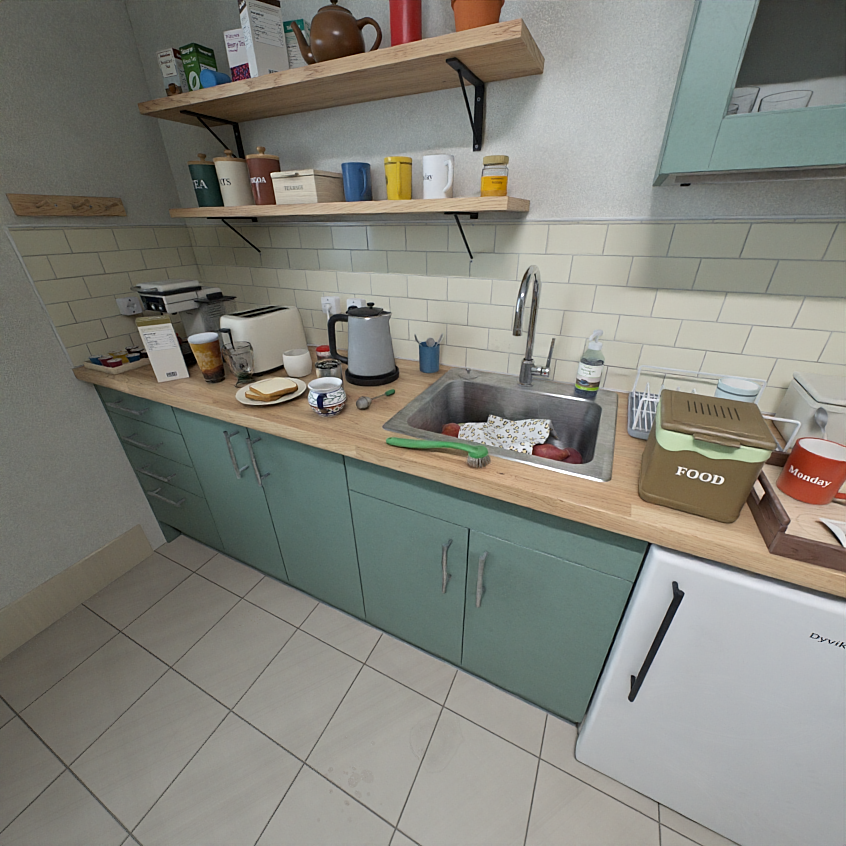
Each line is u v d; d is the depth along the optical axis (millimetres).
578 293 1069
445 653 1172
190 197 1554
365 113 1119
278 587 1599
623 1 799
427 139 1076
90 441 1470
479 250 1137
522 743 1114
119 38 1311
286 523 1254
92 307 1385
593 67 863
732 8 548
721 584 633
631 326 1047
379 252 1282
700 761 834
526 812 984
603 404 1052
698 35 573
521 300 899
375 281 1336
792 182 805
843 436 780
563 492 718
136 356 1370
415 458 827
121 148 1376
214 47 1234
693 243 912
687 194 886
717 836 942
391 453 846
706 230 892
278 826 966
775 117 575
